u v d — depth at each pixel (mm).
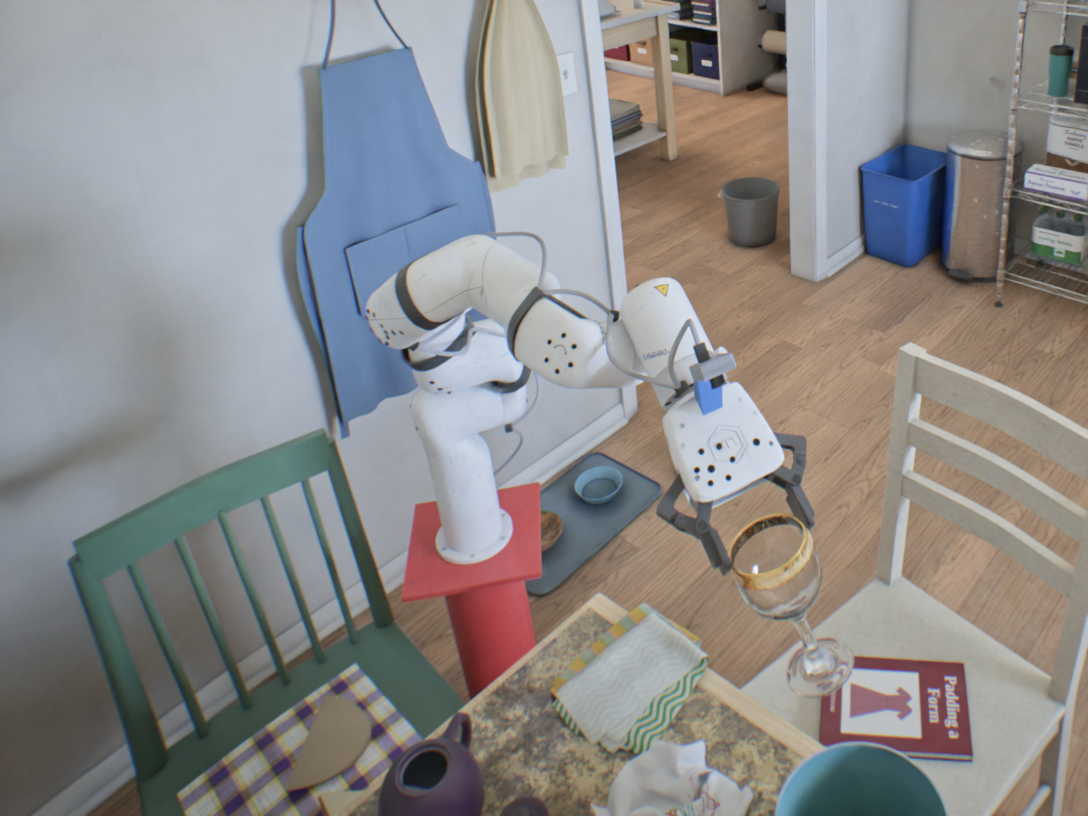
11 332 1537
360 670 1553
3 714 1689
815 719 1456
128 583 1779
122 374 1692
